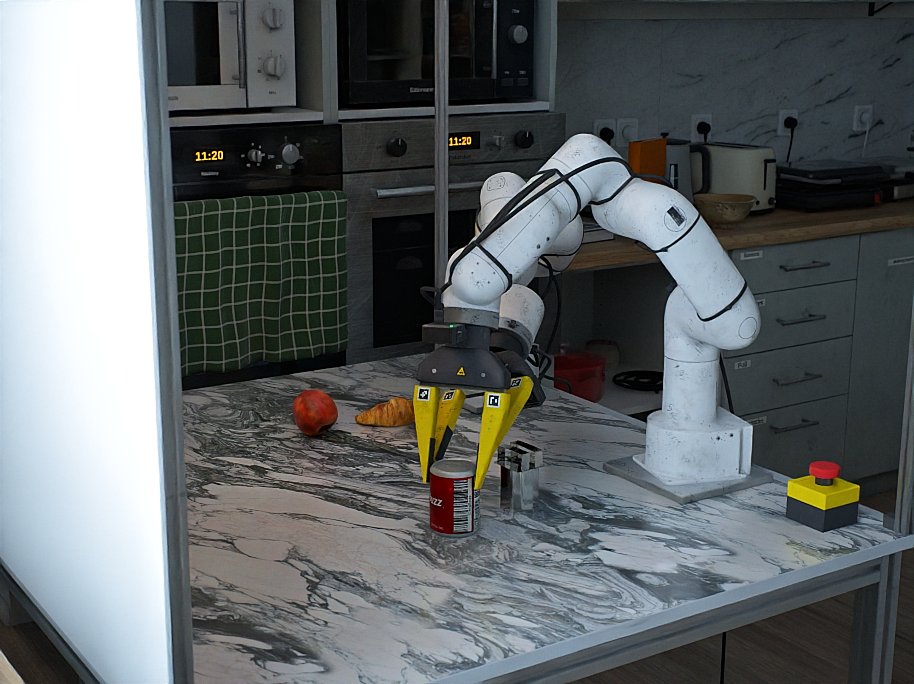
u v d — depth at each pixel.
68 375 1.398
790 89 4.468
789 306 3.836
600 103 4.051
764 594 1.707
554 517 1.884
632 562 1.734
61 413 1.436
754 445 3.871
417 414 1.835
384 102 2.999
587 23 3.967
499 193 2.098
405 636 1.529
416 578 1.682
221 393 2.474
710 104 4.290
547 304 3.302
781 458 3.944
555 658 1.520
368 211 2.979
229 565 1.719
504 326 1.953
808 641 3.320
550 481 2.026
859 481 4.253
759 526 1.856
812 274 3.861
